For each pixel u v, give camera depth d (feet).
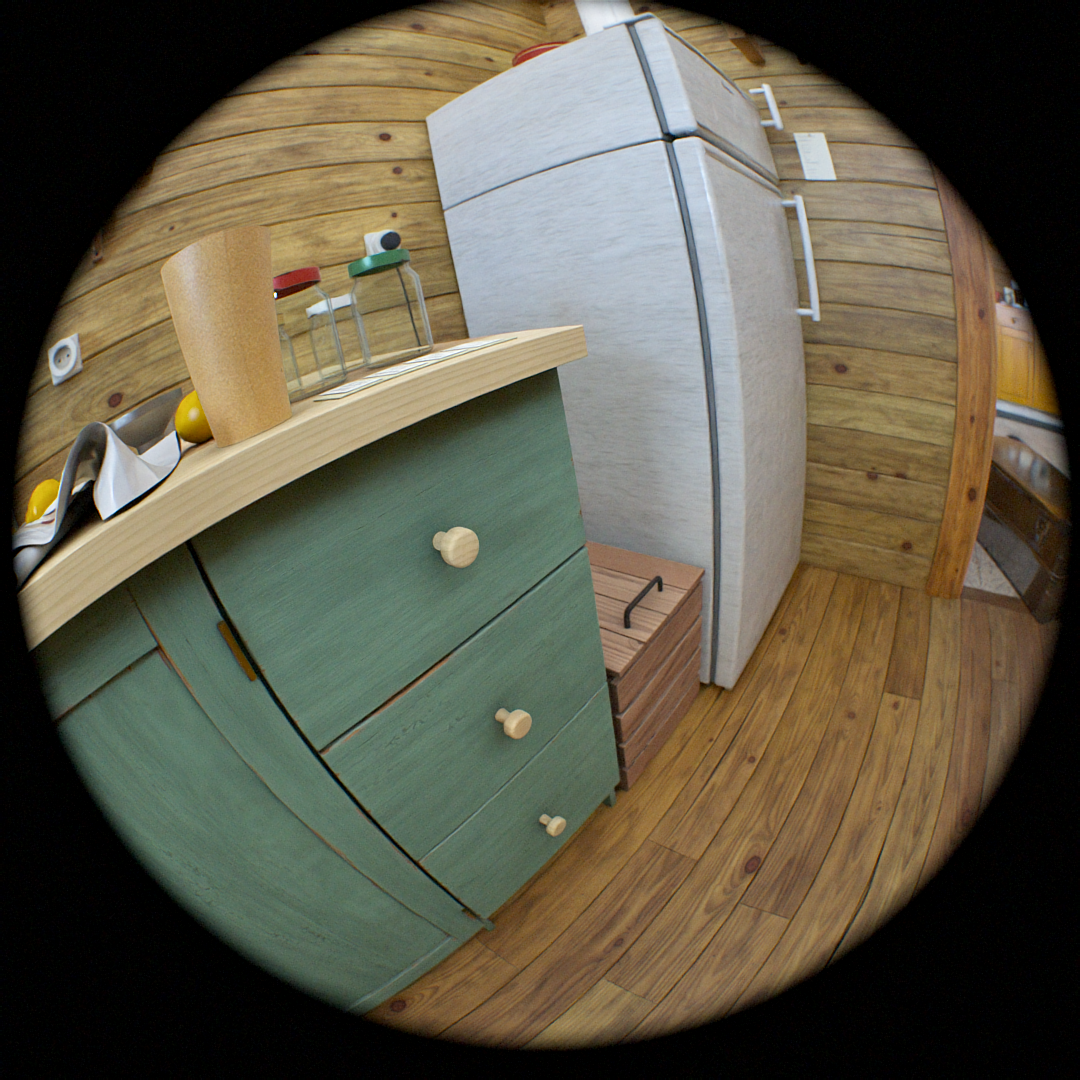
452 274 3.350
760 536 3.131
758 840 2.331
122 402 1.777
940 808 1.871
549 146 2.296
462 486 1.400
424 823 1.483
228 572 0.907
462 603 1.476
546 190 2.495
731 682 3.400
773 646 3.896
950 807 1.824
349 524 1.141
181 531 0.720
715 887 2.116
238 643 0.995
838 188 2.739
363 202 2.622
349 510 1.135
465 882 1.722
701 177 1.898
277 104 1.809
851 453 3.928
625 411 2.973
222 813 0.902
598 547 3.400
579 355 1.512
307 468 0.918
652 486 3.105
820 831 2.210
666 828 2.623
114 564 0.607
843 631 3.781
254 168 1.935
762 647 3.924
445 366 1.137
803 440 3.942
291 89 1.822
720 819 2.573
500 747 1.738
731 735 3.189
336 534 1.117
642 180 2.106
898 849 1.791
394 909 1.431
